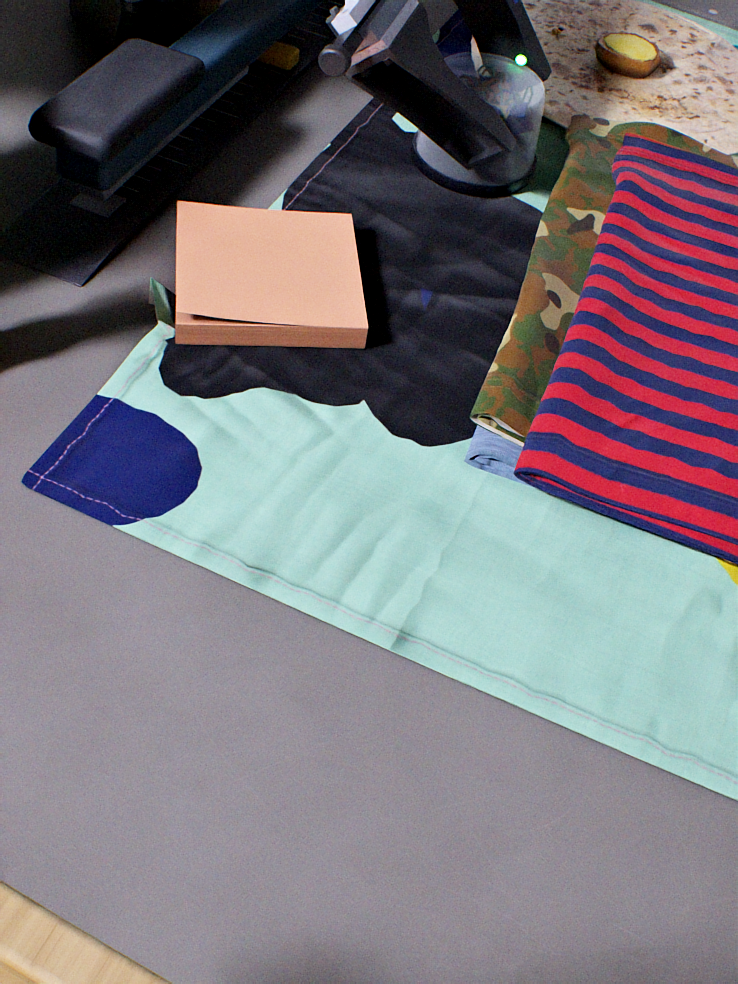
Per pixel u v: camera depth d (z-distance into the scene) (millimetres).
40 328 527
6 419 491
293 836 391
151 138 573
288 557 462
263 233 563
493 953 373
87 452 484
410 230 598
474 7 624
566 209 600
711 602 472
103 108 539
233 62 619
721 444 504
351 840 393
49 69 659
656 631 460
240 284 536
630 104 693
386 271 576
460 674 438
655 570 479
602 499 482
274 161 624
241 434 499
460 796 408
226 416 505
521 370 512
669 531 479
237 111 643
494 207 618
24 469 476
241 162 620
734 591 476
